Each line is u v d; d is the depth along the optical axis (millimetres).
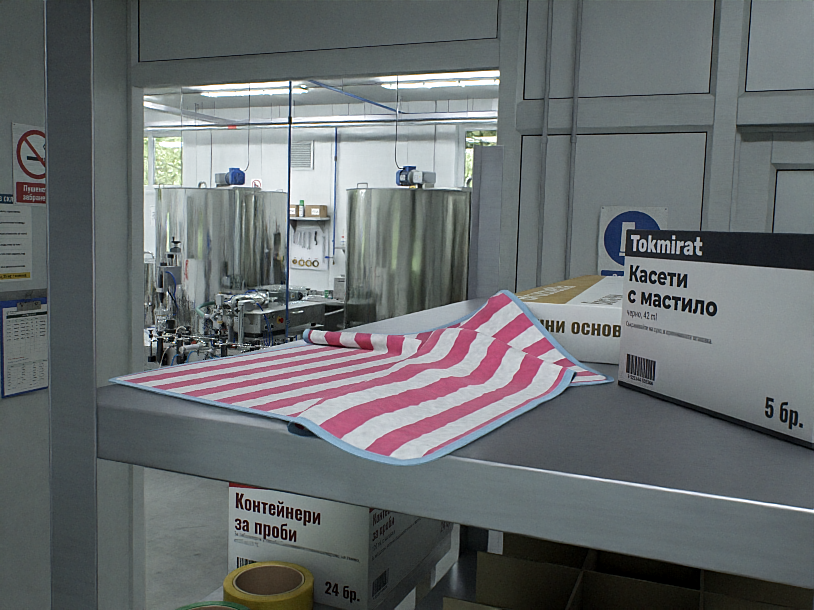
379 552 967
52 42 432
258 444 401
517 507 350
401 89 8362
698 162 2368
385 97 8921
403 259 6079
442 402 456
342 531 950
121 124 3137
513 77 2545
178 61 3061
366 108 9390
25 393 2793
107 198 3093
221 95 8821
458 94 8575
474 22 2605
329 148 9621
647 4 2392
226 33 2983
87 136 427
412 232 6047
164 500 5031
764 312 414
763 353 415
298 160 9791
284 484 397
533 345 617
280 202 7556
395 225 6077
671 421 438
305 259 9853
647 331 505
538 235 2500
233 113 10123
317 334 659
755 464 361
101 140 3046
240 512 1007
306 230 9817
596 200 2493
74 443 447
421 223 6033
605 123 2443
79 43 424
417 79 7761
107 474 3186
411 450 365
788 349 399
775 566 310
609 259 2435
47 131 438
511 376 528
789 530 307
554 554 629
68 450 449
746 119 2288
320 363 579
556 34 2504
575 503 339
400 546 1027
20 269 2738
